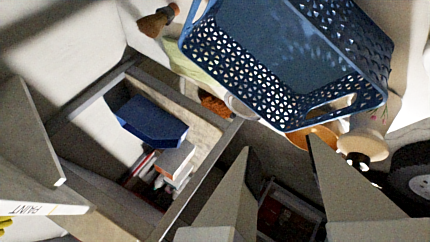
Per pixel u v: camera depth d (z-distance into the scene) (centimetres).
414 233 6.3
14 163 37.1
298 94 45.4
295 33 35.2
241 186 11.5
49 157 38.5
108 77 68.2
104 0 52.2
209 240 9.2
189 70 56.2
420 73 30.7
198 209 388.7
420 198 154.8
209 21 40.2
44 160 38.1
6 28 38.6
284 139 228.9
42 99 53.8
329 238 7.3
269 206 349.8
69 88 59.1
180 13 45.8
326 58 35.8
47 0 41.6
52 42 47.4
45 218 88.6
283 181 327.0
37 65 47.5
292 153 243.8
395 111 33.2
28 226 81.5
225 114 129.4
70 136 71.4
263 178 364.3
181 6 44.1
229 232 9.1
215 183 414.7
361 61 24.0
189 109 68.2
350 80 37.4
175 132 76.5
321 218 319.0
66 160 71.3
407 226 6.5
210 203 11.4
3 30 38.4
